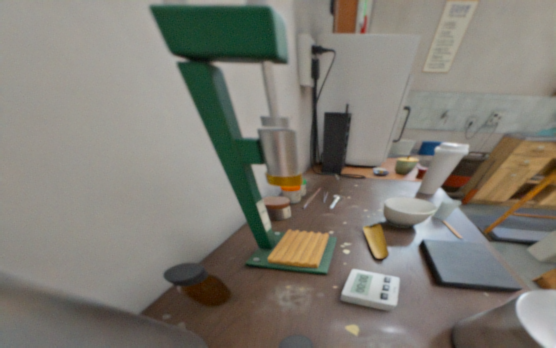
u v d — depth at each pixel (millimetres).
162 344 90
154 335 88
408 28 1632
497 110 2011
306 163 716
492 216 2321
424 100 2021
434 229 387
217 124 148
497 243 1821
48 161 128
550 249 1537
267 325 202
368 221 404
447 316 220
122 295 191
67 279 149
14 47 107
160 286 230
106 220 165
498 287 245
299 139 587
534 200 2550
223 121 146
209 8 99
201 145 243
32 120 118
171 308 214
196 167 243
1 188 113
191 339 119
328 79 569
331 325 205
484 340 156
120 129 161
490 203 2605
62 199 138
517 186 2321
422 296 242
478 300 241
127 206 178
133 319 84
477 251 305
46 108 122
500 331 143
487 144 2296
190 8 100
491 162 2319
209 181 269
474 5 1491
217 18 101
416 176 685
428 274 276
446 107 2046
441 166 483
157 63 177
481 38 1627
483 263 281
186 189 236
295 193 441
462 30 1601
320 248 282
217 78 129
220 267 271
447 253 297
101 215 161
